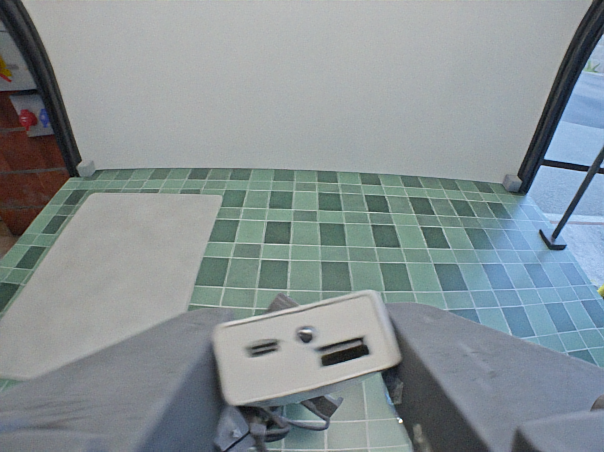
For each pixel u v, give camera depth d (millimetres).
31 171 1381
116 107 696
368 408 398
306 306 81
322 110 726
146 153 790
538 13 540
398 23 587
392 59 641
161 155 796
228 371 73
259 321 80
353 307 82
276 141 779
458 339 68
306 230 660
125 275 541
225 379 72
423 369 60
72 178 781
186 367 59
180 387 53
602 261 1781
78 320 457
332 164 824
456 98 694
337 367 74
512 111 704
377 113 729
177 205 699
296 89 692
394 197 764
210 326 83
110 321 466
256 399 70
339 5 566
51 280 511
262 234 645
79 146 760
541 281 575
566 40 571
